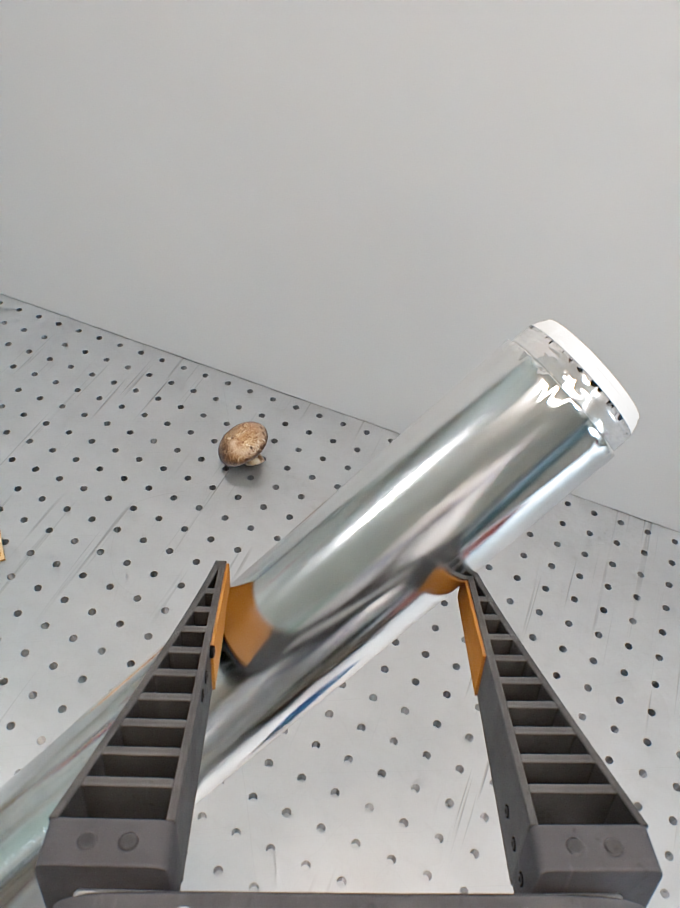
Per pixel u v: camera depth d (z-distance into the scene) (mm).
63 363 772
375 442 740
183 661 239
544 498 257
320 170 580
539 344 254
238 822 505
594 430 248
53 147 661
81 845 178
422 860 500
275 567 272
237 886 480
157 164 633
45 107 634
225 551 644
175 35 546
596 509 711
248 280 685
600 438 250
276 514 674
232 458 680
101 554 640
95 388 753
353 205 590
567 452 249
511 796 208
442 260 595
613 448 261
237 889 479
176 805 189
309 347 714
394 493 258
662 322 561
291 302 684
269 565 275
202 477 693
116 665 569
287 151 579
